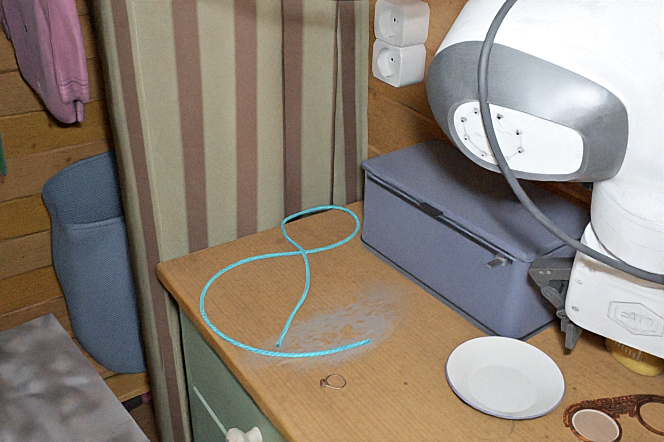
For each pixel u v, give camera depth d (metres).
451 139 0.397
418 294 0.799
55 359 0.819
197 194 0.987
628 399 0.660
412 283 0.817
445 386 0.673
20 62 1.254
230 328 0.740
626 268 0.397
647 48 0.309
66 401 0.763
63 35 0.960
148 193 0.911
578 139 0.345
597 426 0.633
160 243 0.935
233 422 0.805
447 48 0.369
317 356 0.705
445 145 0.869
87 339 1.489
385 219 0.820
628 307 0.478
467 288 0.739
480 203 0.744
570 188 0.841
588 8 0.325
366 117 1.141
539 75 0.340
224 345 0.718
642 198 0.375
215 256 0.856
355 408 0.646
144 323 1.046
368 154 1.170
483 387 0.662
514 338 0.715
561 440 0.618
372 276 0.827
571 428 0.627
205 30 0.857
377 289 0.805
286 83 1.080
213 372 0.818
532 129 0.353
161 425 1.137
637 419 0.642
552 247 0.678
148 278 0.990
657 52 0.306
